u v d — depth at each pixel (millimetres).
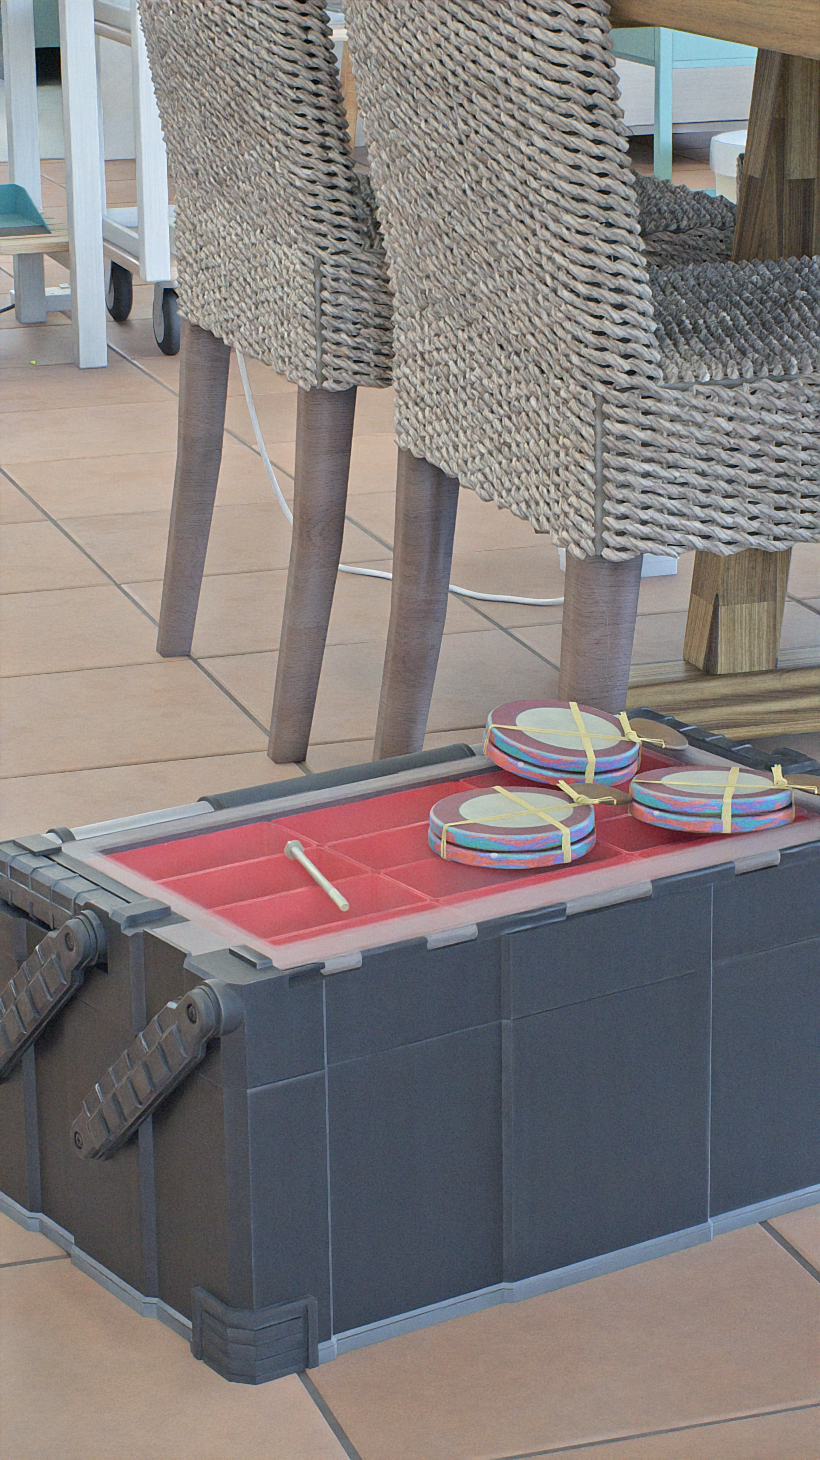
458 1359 1970
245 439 4477
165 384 4858
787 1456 1855
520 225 2384
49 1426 1900
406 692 2805
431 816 2116
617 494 2365
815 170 2978
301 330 2997
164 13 3156
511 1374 1952
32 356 5077
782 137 2960
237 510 4078
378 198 2709
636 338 2339
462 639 3497
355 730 3190
